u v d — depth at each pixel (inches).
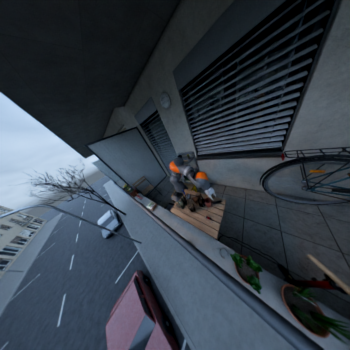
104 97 55.52
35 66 26.55
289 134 35.15
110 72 40.77
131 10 24.88
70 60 29.33
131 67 43.57
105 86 47.37
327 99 25.59
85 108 56.95
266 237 41.29
